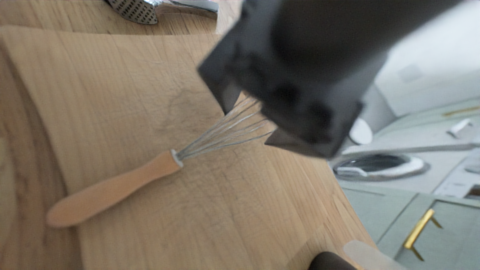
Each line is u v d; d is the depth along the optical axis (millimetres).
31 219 120
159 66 169
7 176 124
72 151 121
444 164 748
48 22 166
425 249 409
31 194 123
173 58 178
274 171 178
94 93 138
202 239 131
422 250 408
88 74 142
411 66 1888
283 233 157
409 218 491
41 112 123
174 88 167
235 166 162
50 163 131
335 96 64
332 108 63
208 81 88
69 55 142
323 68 55
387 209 548
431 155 858
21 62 130
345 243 204
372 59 50
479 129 915
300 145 85
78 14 178
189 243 127
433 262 383
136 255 114
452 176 653
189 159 148
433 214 446
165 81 165
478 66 1612
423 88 1871
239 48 64
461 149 829
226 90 98
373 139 1404
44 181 127
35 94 126
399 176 739
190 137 155
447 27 1670
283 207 167
